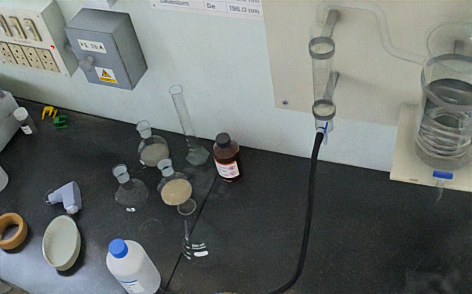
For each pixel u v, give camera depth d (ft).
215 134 4.175
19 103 4.684
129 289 3.025
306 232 2.942
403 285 3.140
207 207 3.709
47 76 4.336
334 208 3.648
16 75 4.499
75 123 4.446
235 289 3.188
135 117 4.353
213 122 4.064
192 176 3.940
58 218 3.554
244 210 3.675
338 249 3.385
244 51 3.402
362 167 3.923
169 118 4.207
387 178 3.824
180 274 3.284
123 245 2.870
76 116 4.515
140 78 3.716
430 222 3.495
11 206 3.737
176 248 3.444
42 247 3.448
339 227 3.521
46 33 3.562
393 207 3.619
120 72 3.511
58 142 4.271
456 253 3.286
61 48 3.717
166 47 3.595
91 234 3.541
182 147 4.179
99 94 4.274
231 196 3.778
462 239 3.365
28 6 3.512
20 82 4.563
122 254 2.853
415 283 3.144
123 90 4.122
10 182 3.928
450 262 3.238
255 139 4.064
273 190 3.803
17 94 4.744
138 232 3.553
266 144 4.070
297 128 3.816
